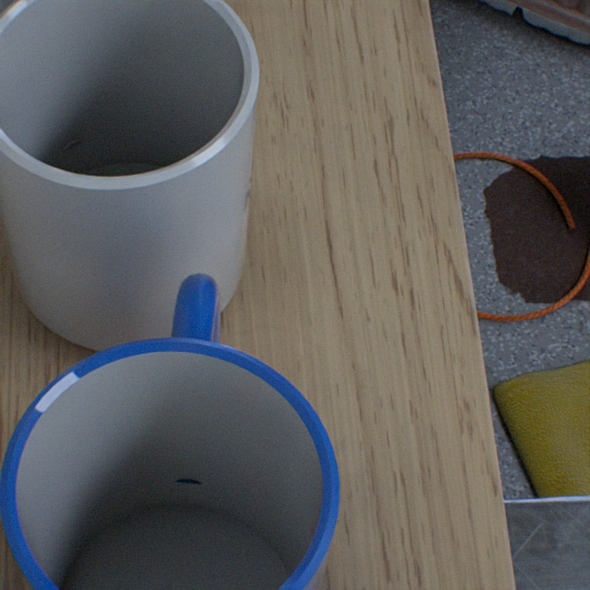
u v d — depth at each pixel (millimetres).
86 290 450
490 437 478
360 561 455
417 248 513
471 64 1219
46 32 450
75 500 419
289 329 494
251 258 507
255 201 519
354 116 540
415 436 477
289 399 374
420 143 535
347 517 462
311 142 533
